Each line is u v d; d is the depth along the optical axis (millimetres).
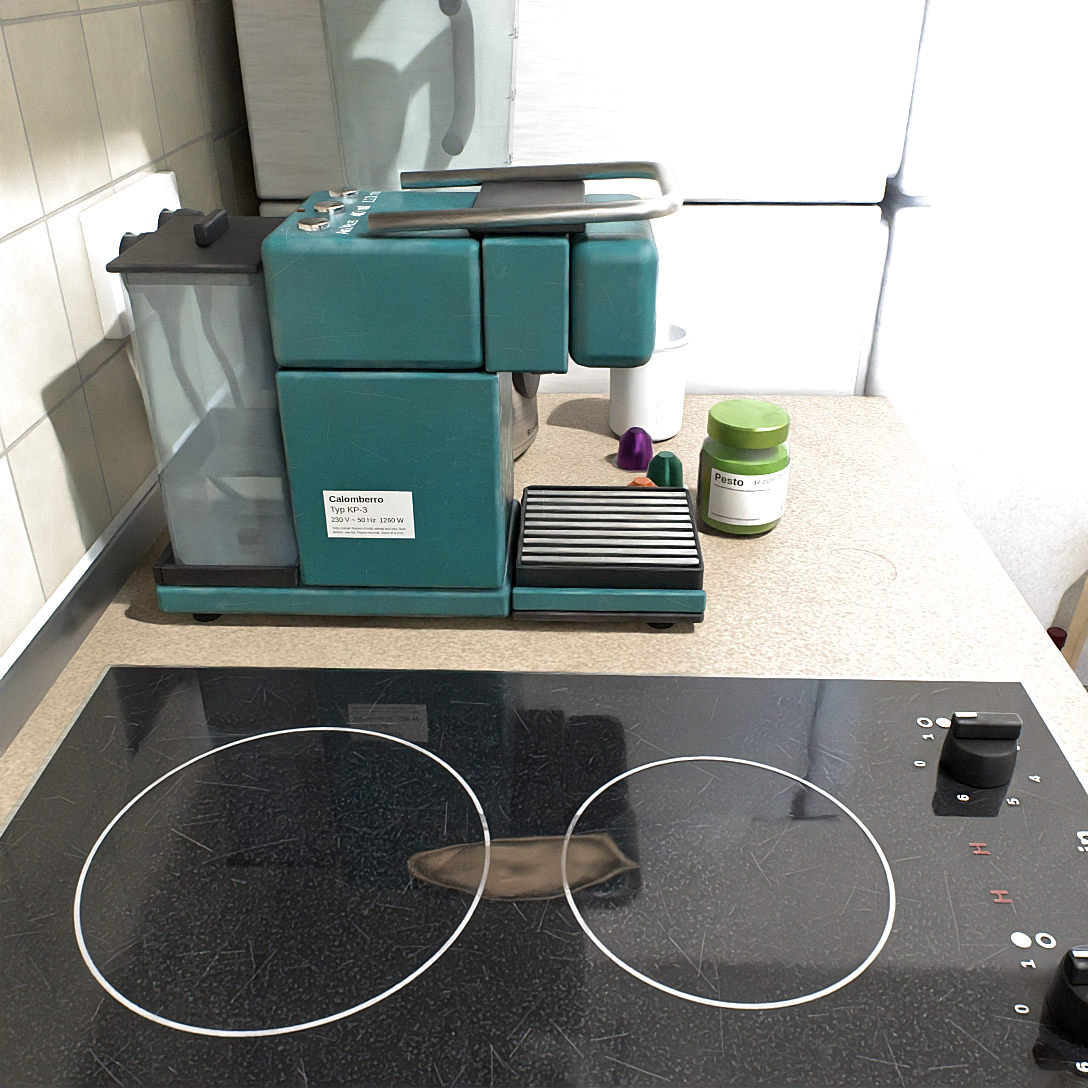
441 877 468
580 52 851
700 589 634
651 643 633
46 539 612
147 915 450
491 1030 402
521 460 856
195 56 841
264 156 897
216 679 594
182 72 814
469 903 455
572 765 531
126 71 713
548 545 654
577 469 842
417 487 596
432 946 436
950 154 880
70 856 479
